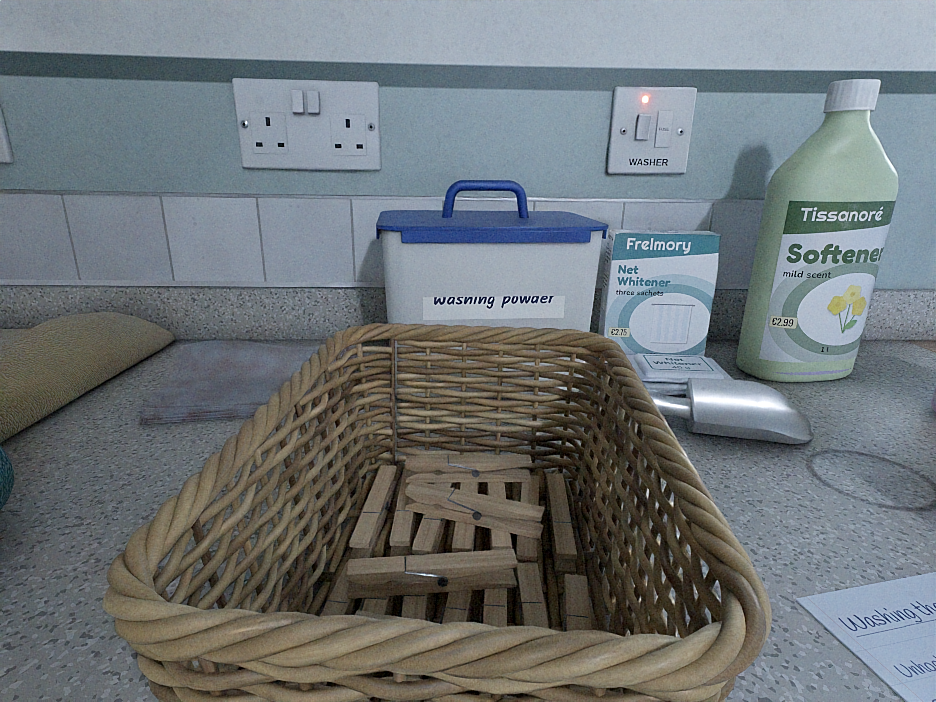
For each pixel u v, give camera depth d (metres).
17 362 0.456
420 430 0.379
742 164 0.626
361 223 0.623
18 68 0.570
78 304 0.628
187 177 0.608
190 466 0.387
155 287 0.629
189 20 0.562
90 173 0.603
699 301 0.563
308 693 0.139
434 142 0.606
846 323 0.531
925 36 0.594
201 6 0.558
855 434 0.447
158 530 0.165
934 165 0.636
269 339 0.650
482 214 0.533
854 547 0.317
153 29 0.563
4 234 0.613
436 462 0.330
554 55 0.584
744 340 0.561
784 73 0.599
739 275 0.660
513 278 0.461
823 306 0.521
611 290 0.566
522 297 0.467
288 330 0.647
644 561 0.219
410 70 0.583
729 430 0.421
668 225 0.638
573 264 0.462
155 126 0.591
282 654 0.131
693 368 0.518
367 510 0.306
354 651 0.130
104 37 0.564
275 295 0.634
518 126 0.604
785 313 0.524
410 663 0.129
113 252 0.623
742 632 0.133
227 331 0.645
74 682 0.230
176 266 0.630
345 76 0.583
